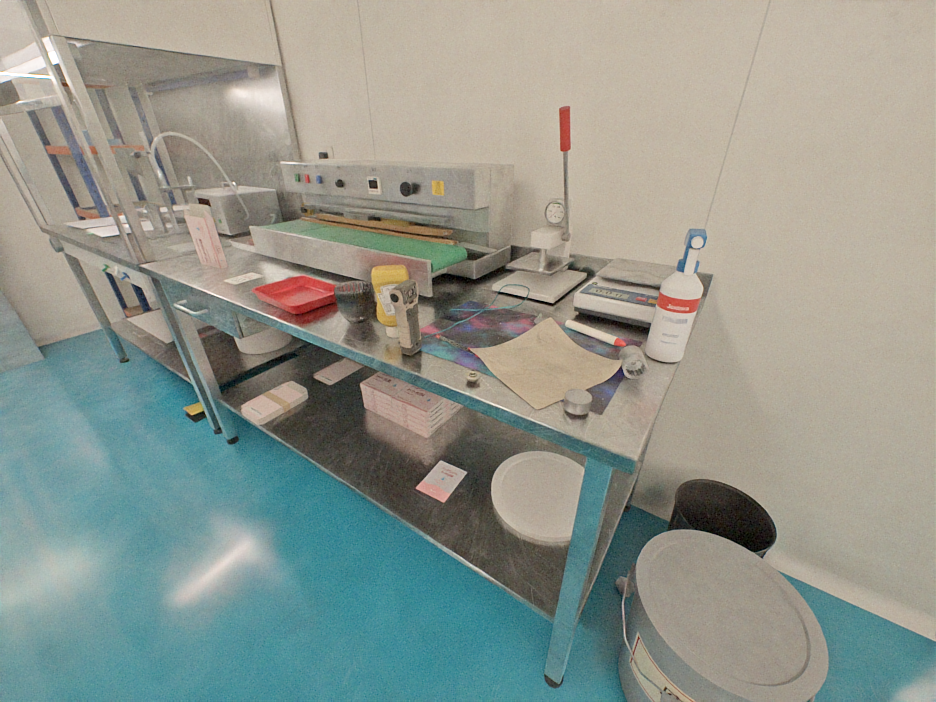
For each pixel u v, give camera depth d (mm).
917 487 942
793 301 930
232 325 1122
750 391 1066
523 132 1126
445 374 693
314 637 1044
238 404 1562
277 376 1743
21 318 2470
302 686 951
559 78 1018
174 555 1254
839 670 969
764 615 741
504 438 1371
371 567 1213
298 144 1688
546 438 581
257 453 1658
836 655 997
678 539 877
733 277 979
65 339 2629
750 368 1042
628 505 1363
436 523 1072
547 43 1001
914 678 953
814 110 784
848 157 784
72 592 1155
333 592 1147
